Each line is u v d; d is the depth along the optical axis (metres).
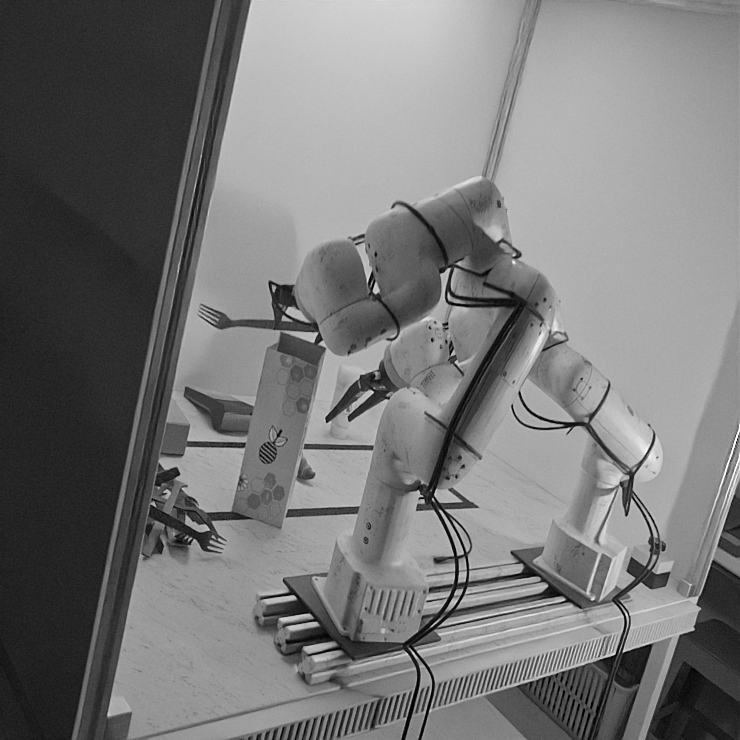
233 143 1.801
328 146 1.970
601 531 1.549
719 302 1.848
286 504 1.430
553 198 2.196
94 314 0.845
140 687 0.954
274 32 1.789
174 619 1.095
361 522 1.163
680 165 1.936
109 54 0.855
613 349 2.038
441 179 2.249
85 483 0.838
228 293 1.904
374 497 1.147
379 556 1.152
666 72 1.976
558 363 1.369
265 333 2.007
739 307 1.815
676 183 1.941
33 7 1.029
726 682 2.351
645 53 2.020
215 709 0.964
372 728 1.110
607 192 2.076
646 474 1.433
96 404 0.829
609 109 2.086
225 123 0.743
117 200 0.821
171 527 1.245
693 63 1.927
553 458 2.149
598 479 1.528
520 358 1.041
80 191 0.889
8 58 1.088
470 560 1.593
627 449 1.401
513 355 1.036
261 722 0.976
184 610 1.121
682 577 1.874
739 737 2.308
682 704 2.752
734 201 1.836
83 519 0.836
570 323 2.134
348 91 1.962
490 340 1.035
